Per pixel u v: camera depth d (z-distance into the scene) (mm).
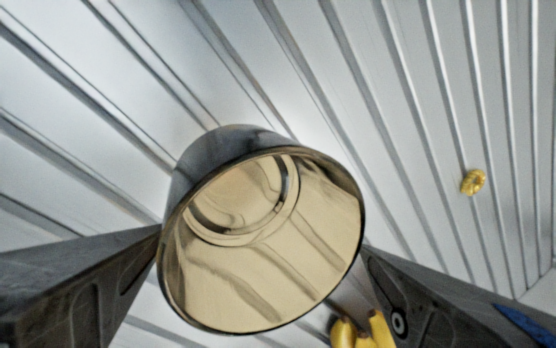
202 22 138
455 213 288
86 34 113
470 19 196
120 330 173
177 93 146
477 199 296
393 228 269
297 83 159
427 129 220
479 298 57
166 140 141
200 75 136
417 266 76
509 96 249
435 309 55
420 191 248
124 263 60
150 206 151
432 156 239
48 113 118
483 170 278
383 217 258
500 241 376
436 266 316
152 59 135
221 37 137
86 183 135
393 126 203
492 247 358
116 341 175
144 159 141
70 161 137
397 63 190
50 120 119
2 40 105
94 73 119
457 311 50
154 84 130
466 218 302
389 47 185
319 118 174
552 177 355
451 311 51
